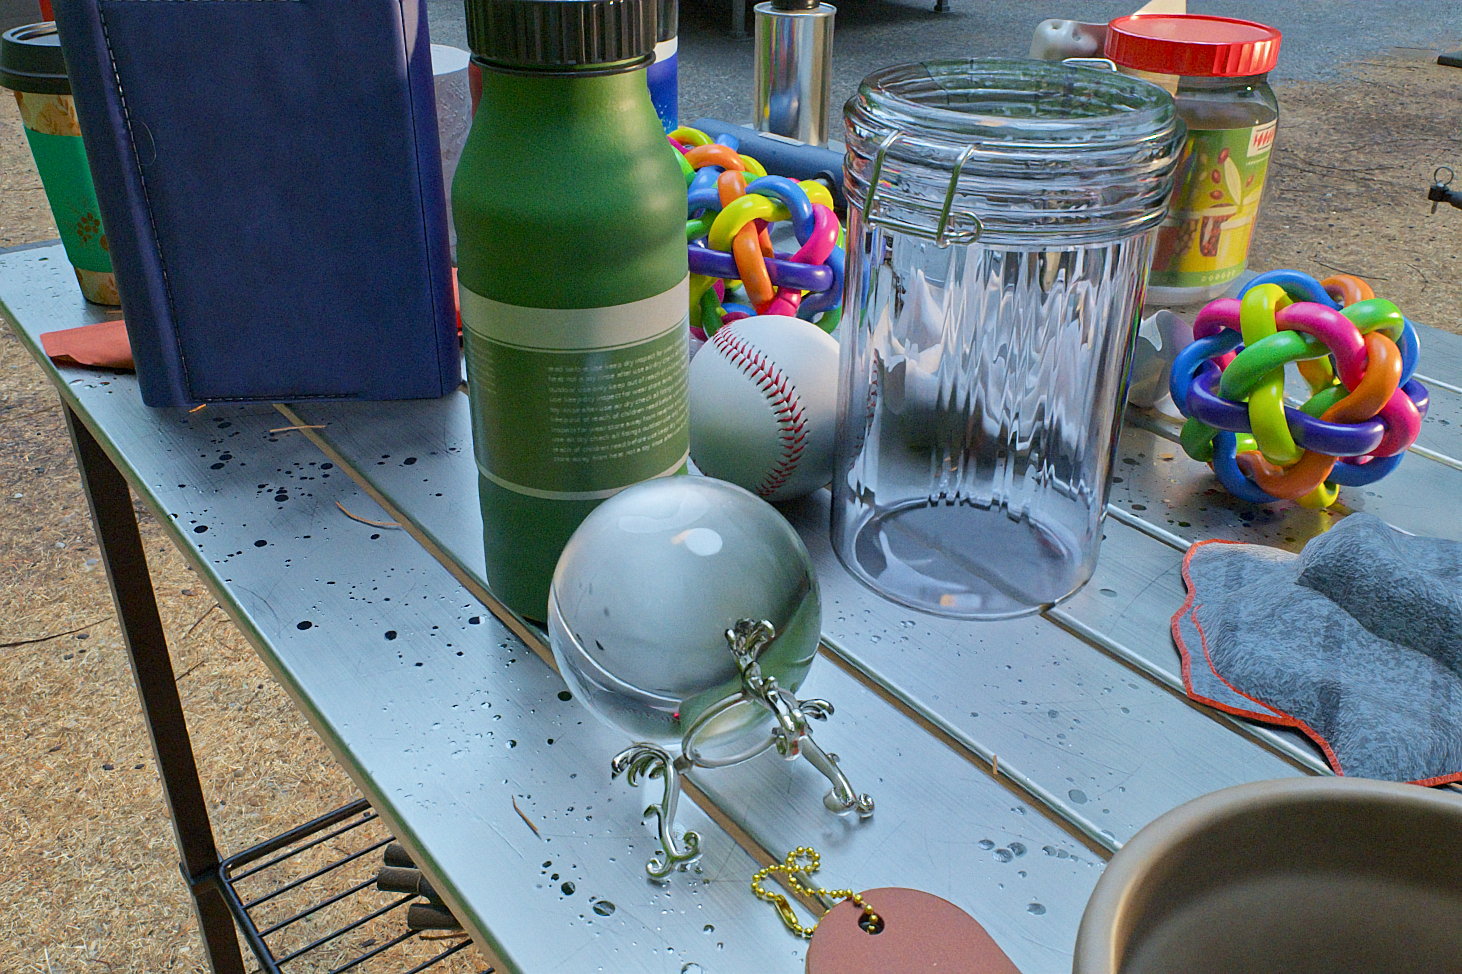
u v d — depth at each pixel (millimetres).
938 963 310
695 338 626
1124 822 360
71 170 644
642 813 360
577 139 363
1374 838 230
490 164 369
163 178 532
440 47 798
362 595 452
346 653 423
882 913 322
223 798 1415
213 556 473
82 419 584
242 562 470
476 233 377
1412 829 228
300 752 1482
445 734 388
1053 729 394
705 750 384
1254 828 227
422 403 588
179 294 556
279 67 516
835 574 468
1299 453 480
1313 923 234
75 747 1485
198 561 473
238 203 540
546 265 372
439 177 556
